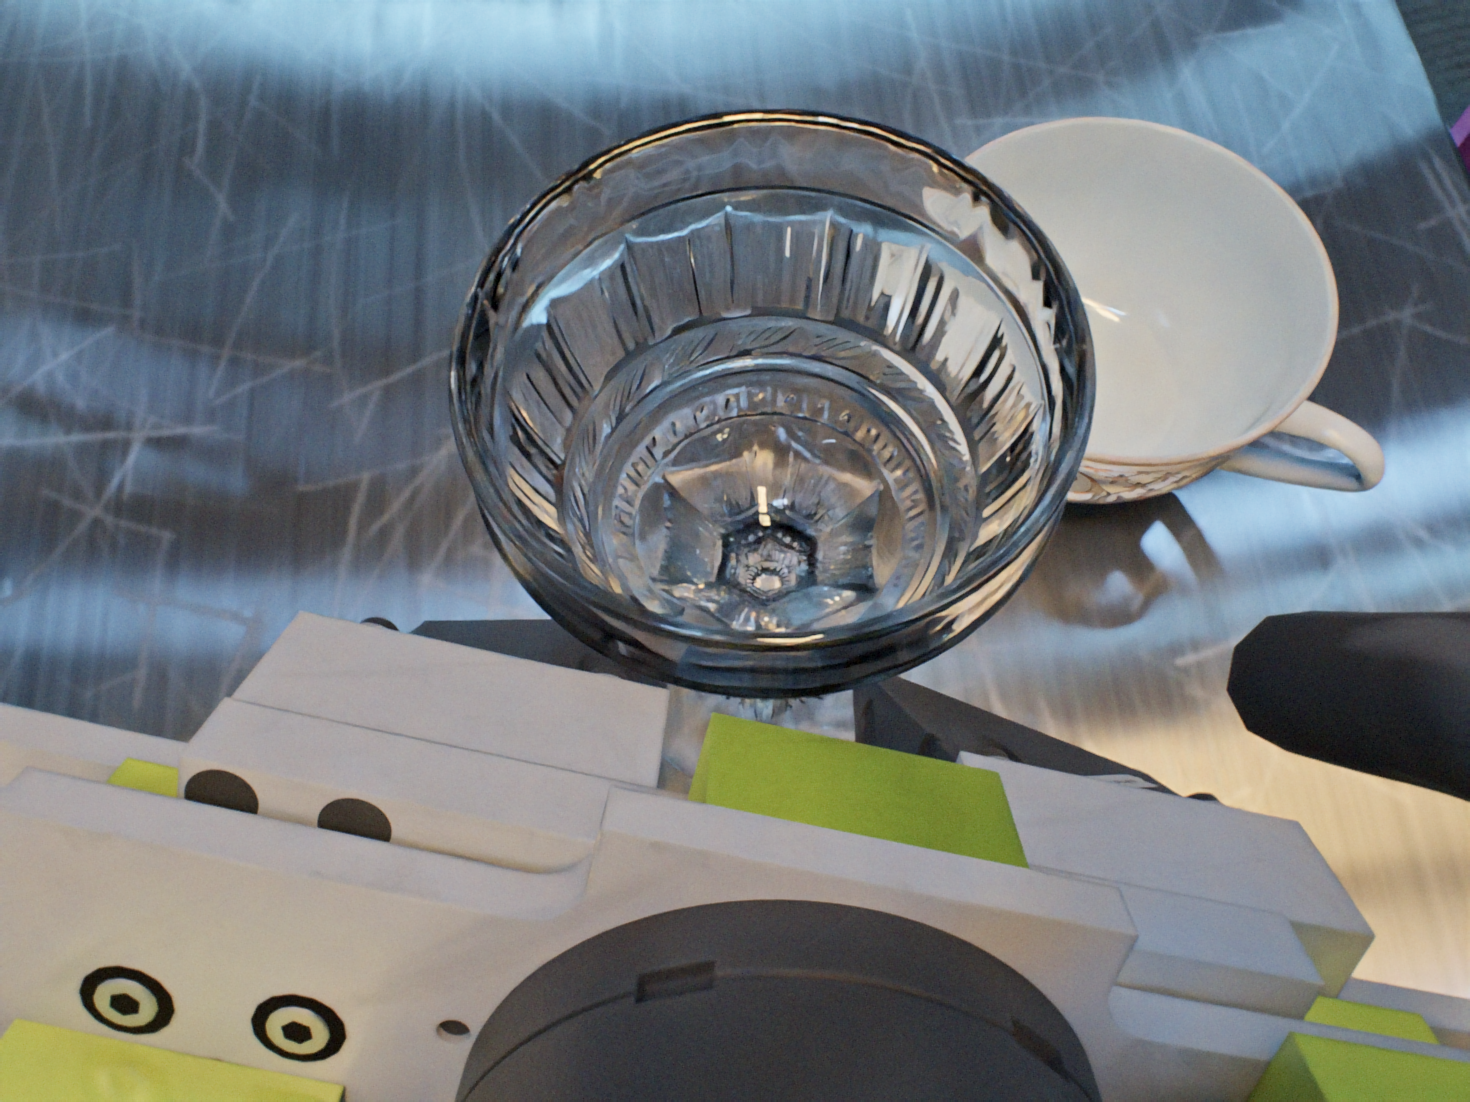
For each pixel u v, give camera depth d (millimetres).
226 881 95
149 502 283
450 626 150
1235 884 124
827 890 93
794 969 87
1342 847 244
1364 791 248
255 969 99
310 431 289
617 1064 81
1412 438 280
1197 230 266
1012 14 335
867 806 103
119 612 272
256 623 270
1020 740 161
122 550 278
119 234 314
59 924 97
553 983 94
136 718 262
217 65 337
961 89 325
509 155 320
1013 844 102
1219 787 250
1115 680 259
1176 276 277
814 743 110
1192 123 318
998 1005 90
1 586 276
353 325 301
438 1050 102
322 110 329
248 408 292
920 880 95
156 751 118
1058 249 283
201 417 292
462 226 312
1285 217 245
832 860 95
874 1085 78
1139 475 229
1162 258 277
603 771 117
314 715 114
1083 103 322
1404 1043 106
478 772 110
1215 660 260
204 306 305
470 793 107
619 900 94
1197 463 225
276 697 115
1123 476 230
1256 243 254
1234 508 274
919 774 109
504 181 317
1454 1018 127
